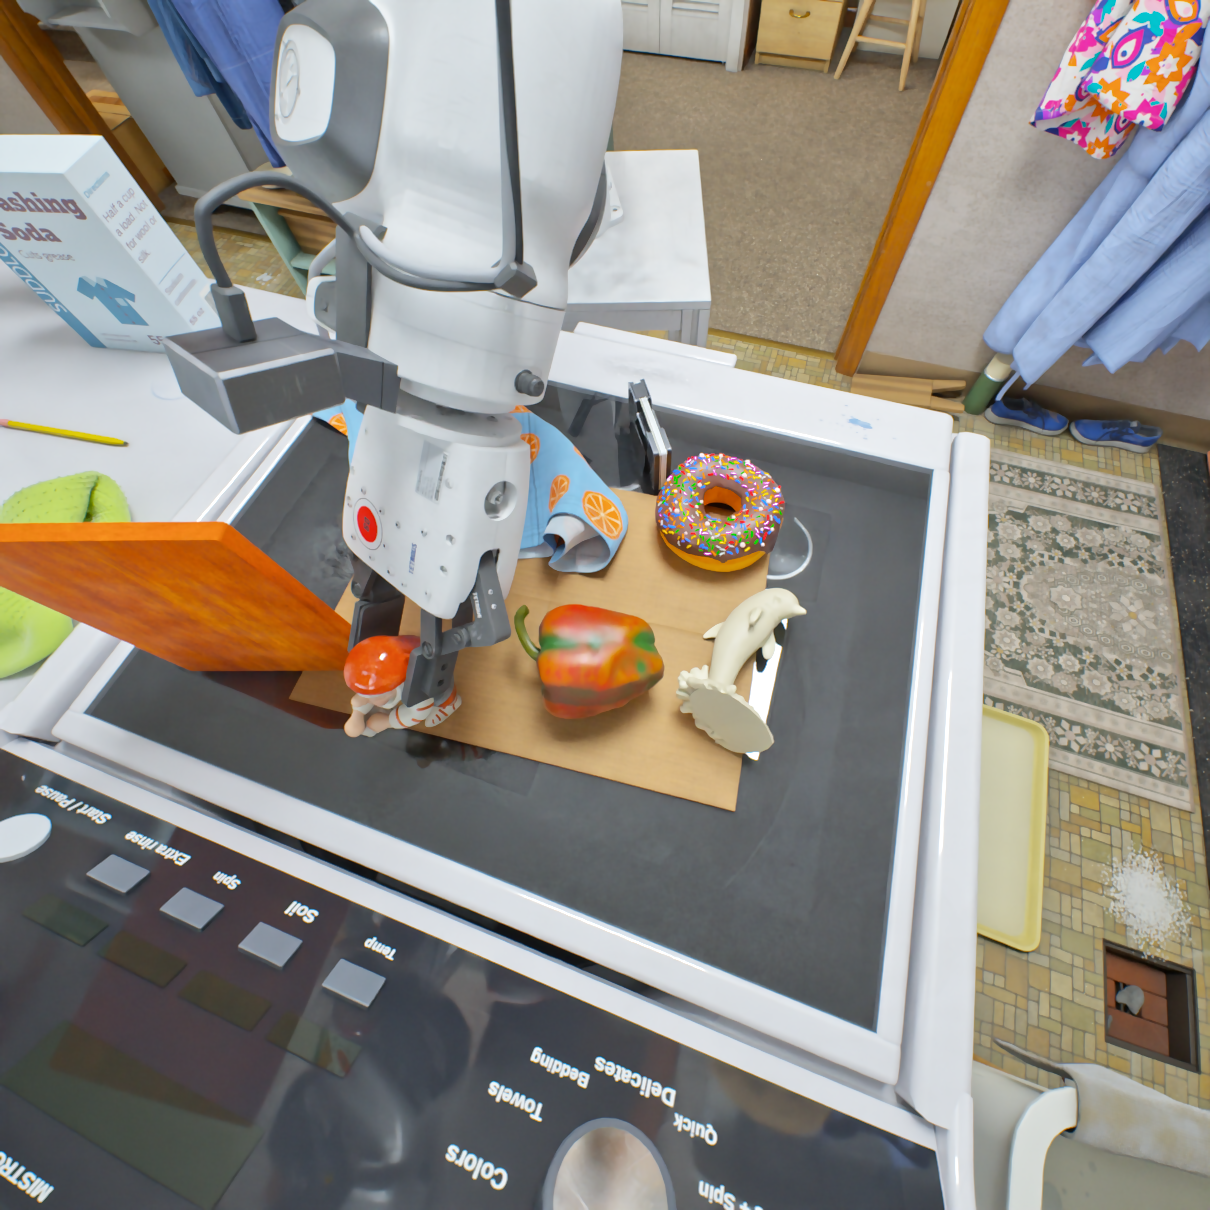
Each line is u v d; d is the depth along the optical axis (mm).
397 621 381
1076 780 1276
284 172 1704
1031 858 1198
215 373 193
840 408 568
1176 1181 594
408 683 337
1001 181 1309
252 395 203
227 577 306
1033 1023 1078
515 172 203
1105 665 1393
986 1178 426
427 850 393
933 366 1757
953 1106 313
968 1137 306
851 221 2264
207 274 2208
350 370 235
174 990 309
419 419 277
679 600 471
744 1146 295
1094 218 1211
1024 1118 395
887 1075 330
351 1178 257
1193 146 1005
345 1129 272
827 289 2076
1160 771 1274
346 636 386
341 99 236
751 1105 312
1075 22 1059
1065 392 1691
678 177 971
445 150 220
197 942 332
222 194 193
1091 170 1239
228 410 200
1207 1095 1017
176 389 656
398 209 241
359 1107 280
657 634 457
